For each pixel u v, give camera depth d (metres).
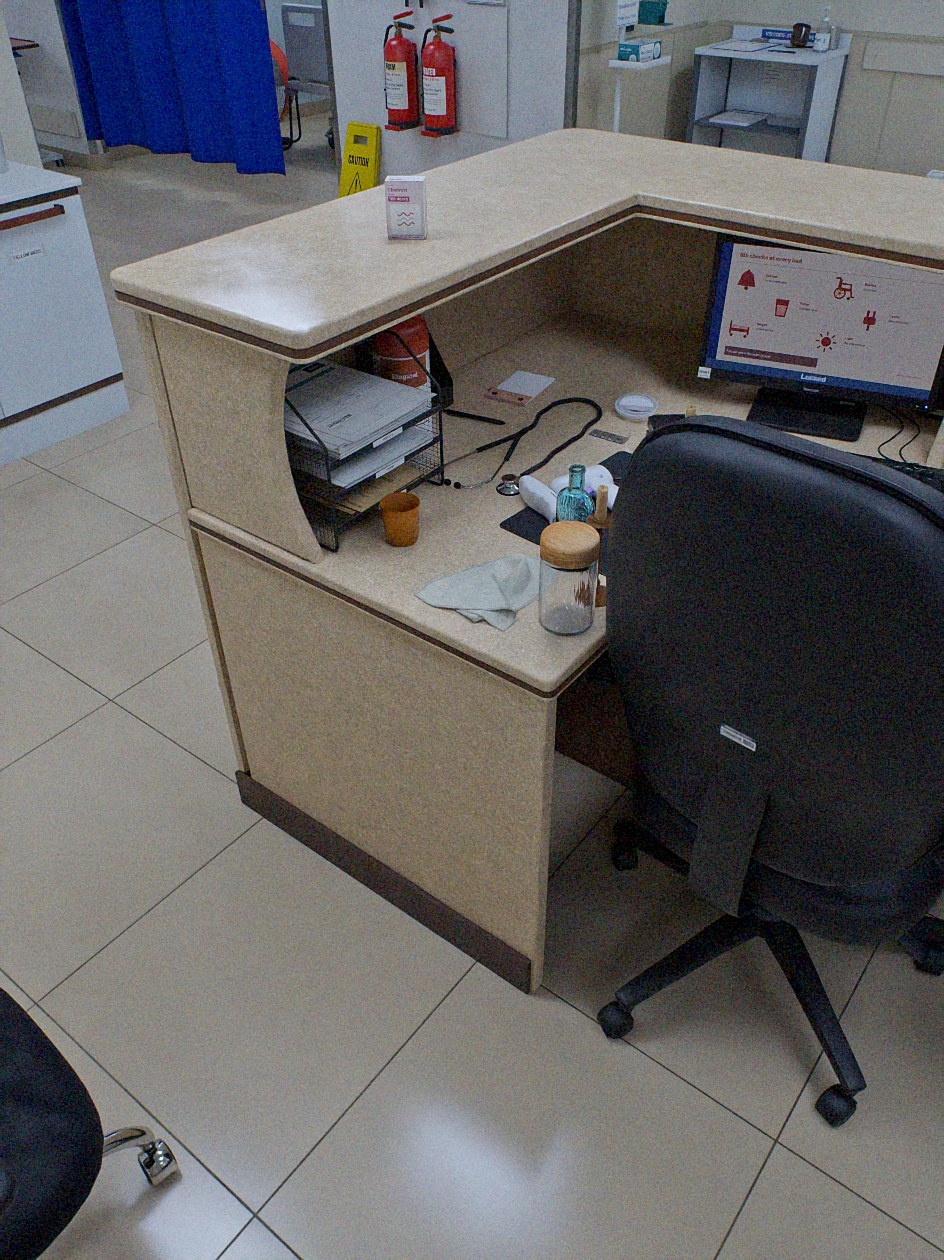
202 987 1.852
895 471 0.971
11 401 3.387
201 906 1.996
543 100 4.522
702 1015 1.798
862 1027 1.777
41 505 3.256
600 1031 1.775
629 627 1.293
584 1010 1.808
